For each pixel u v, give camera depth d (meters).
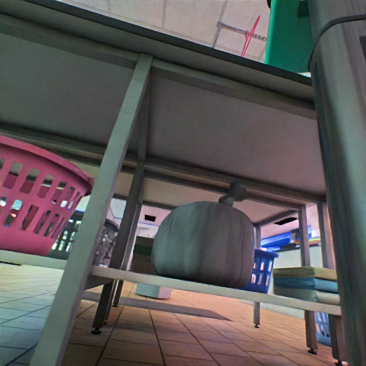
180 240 0.640
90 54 0.649
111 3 2.364
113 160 0.509
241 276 0.641
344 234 0.297
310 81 0.683
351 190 0.297
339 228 0.312
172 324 1.321
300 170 1.132
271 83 0.695
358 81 0.352
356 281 0.263
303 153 0.998
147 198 1.921
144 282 0.462
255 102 0.717
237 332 1.408
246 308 3.574
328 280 0.700
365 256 0.259
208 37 2.527
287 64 0.765
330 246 1.230
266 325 1.958
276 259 4.179
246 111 0.820
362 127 0.317
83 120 1.028
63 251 1.299
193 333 1.176
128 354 0.722
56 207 0.673
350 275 0.276
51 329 0.370
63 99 0.916
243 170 1.223
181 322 1.433
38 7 0.595
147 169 1.399
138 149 1.104
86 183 0.784
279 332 1.691
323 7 0.489
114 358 0.671
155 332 1.064
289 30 0.667
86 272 0.419
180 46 0.630
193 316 1.777
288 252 3.876
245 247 0.673
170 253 0.638
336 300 0.666
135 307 1.742
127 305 1.751
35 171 1.742
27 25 0.617
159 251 0.673
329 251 1.217
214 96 0.779
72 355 0.644
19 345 0.654
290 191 1.323
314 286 0.675
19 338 0.708
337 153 0.334
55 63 0.755
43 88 0.875
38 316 1.005
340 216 0.311
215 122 0.902
